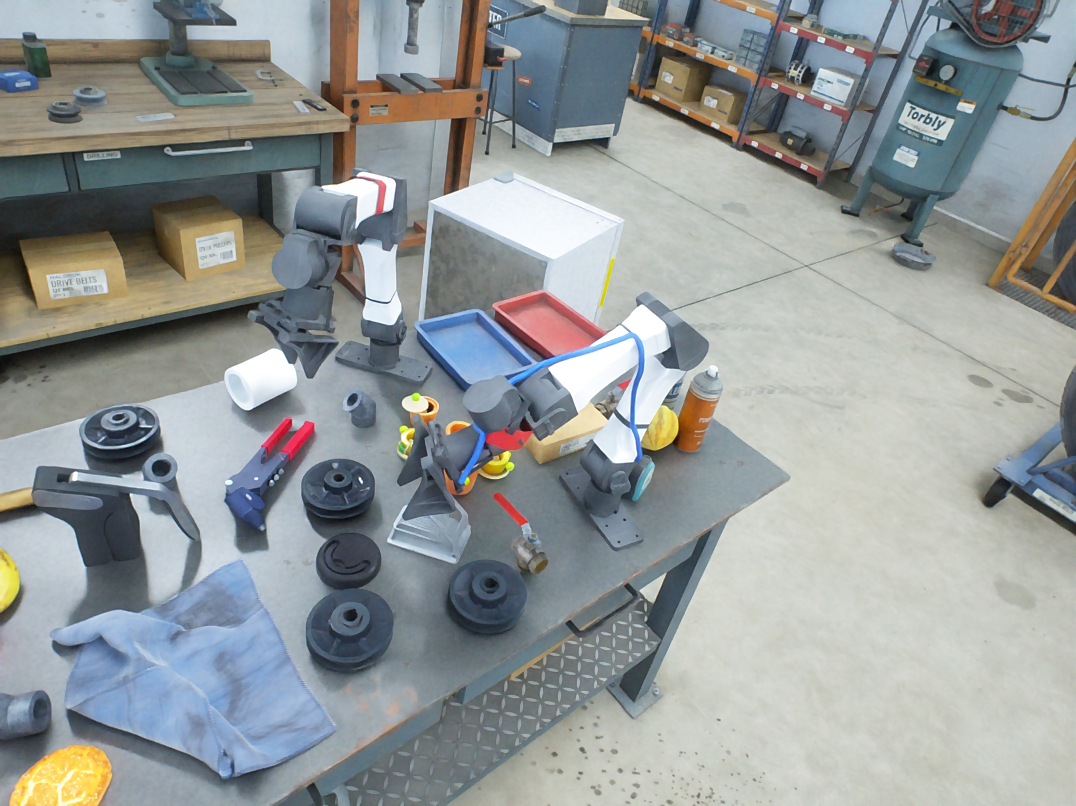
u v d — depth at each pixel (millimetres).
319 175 2800
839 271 4621
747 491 1476
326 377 1529
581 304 2503
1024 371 3974
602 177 5218
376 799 1414
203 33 2897
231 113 2513
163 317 2705
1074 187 4839
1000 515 2937
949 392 3650
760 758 1936
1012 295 4795
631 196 5022
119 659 968
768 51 5913
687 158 5911
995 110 4789
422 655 1061
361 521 1239
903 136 5007
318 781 1022
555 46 5010
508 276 2281
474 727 1561
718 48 6286
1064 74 4888
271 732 936
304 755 923
